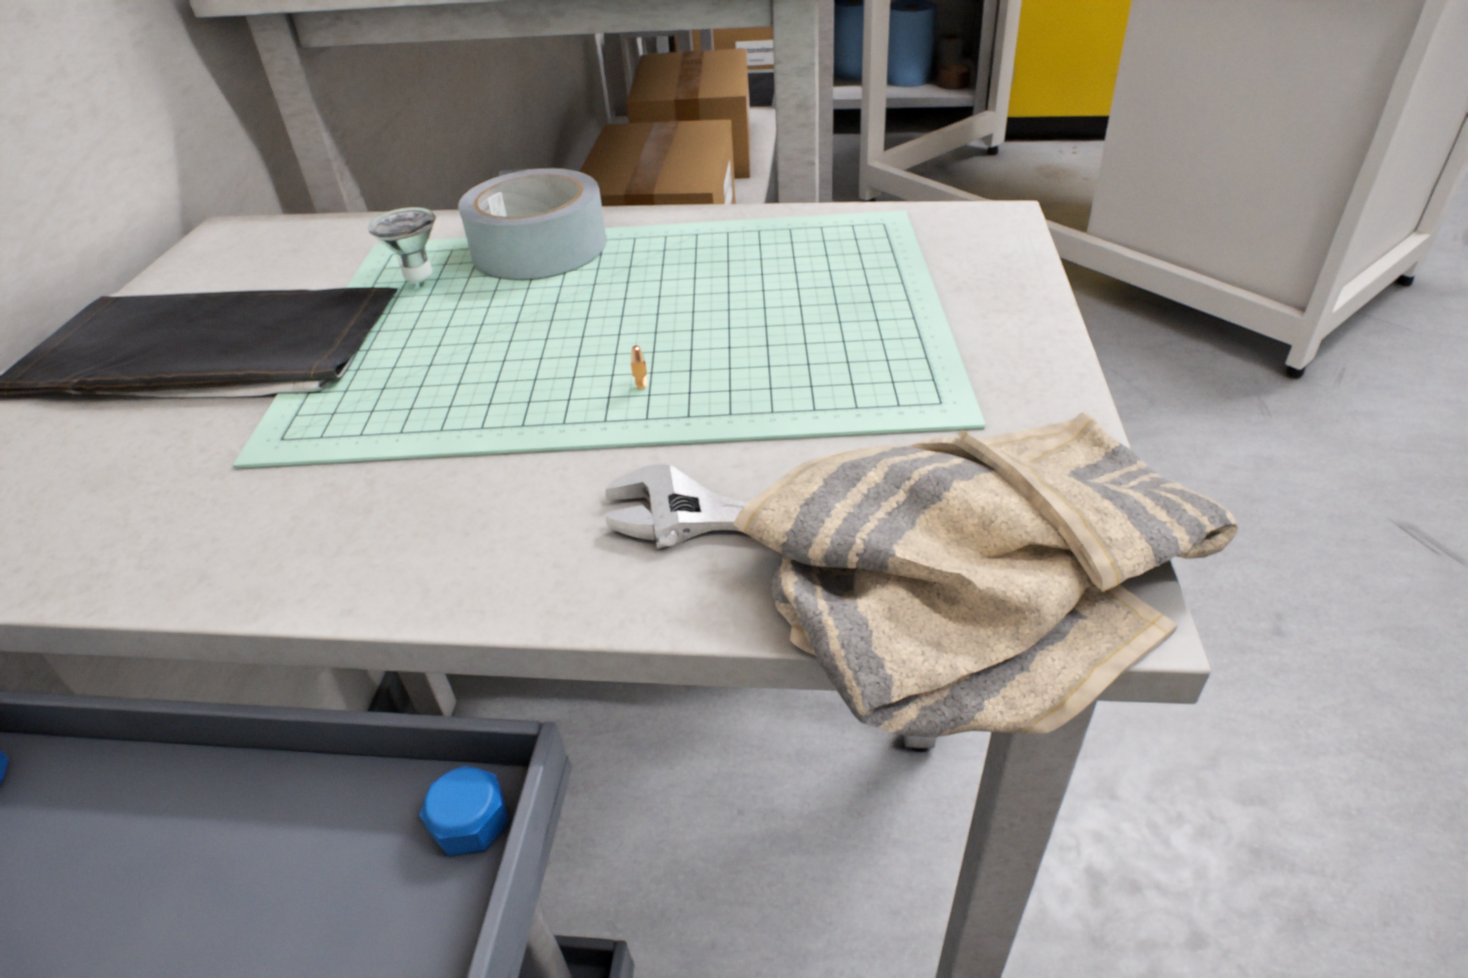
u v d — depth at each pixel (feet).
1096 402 1.799
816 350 1.980
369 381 1.995
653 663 1.407
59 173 2.324
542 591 1.497
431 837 1.439
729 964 3.301
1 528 1.704
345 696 3.795
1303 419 5.495
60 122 2.321
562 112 6.574
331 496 1.716
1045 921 3.347
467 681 4.358
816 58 2.720
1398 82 4.616
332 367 1.951
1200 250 5.987
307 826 1.465
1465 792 3.618
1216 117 5.516
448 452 1.781
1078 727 1.570
